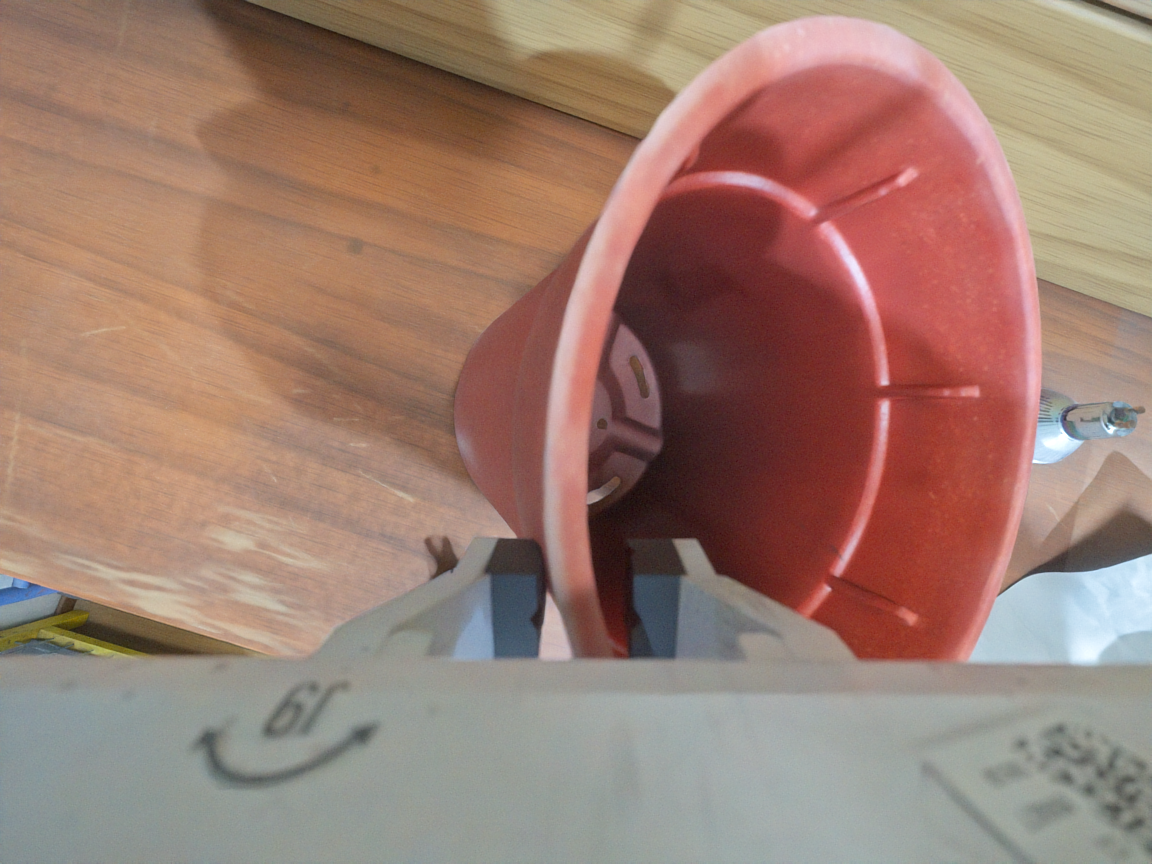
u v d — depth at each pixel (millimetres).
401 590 270
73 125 279
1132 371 308
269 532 268
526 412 87
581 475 63
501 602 78
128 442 267
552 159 295
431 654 58
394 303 282
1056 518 297
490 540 90
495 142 293
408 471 275
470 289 286
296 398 275
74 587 260
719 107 68
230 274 278
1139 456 304
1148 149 206
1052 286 309
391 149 289
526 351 94
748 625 65
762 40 71
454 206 289
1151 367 309
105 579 261
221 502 268
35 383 267
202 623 262
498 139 294
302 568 268
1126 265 272
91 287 272
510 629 80
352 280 282
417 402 279
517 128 295
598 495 281
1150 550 299
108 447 266
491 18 245
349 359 278
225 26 289
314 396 275
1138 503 301
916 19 186
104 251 274
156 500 266
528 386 88
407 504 274
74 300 271
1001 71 194
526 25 243
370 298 282
